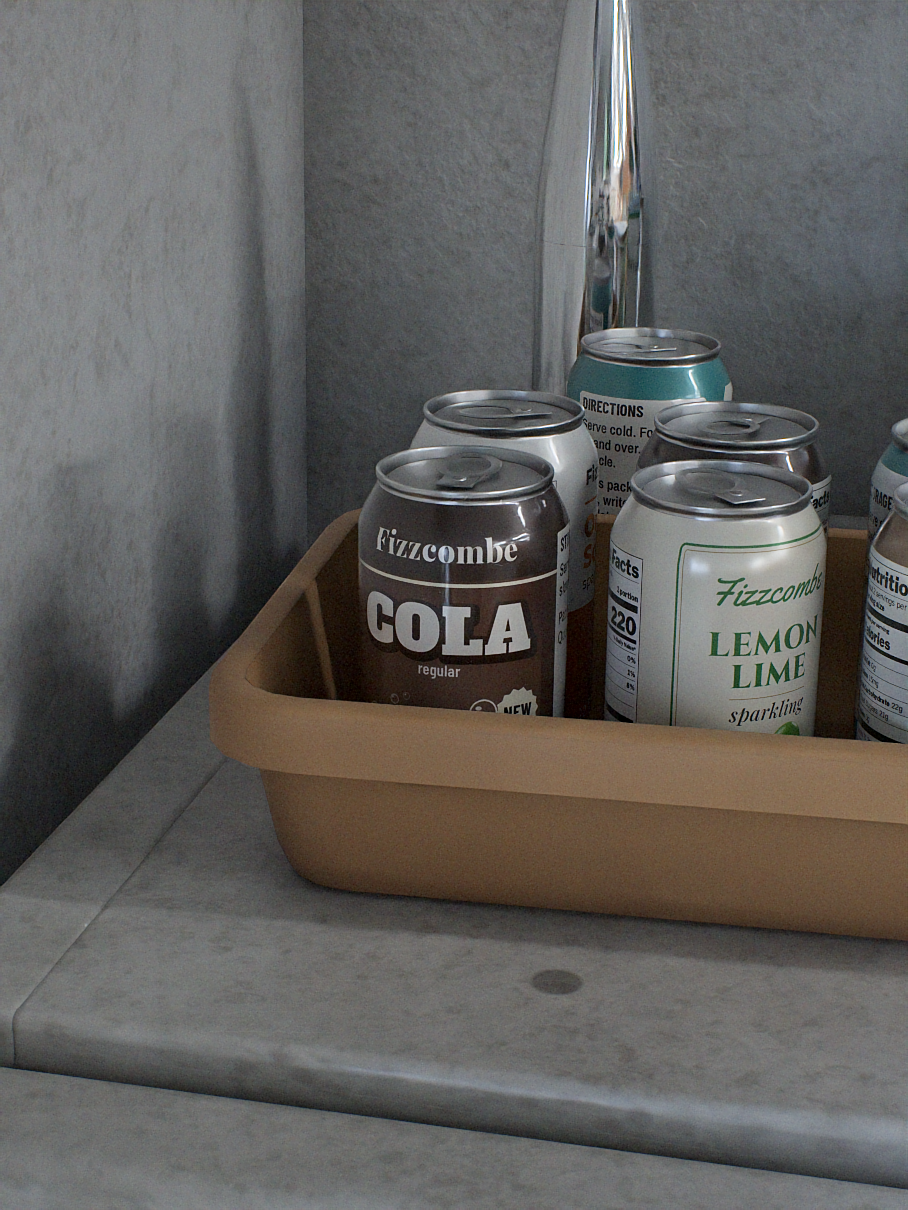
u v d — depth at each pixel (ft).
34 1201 1.873
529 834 2.222
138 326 3.063
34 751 2.833
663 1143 1.964
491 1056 2.014
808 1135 1.930
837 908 2.202
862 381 3.655
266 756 2.196
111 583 3.045
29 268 2.692
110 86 2.892
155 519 3.192
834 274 3.611
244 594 3.628
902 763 2.084
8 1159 1.885
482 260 3.731
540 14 3.586
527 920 2.265
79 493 2.906
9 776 2.762
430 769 2.165
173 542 3.275
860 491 3.712
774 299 3.645
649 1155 1.901
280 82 3.585
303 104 3.716
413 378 3.821
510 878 2.251
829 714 2.745
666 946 2.216
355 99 3.694
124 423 3.042
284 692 2.400
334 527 2.731
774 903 2.211
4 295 2.629
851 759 2.092
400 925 2.251
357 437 3.877
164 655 3.278
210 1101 1.963
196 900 2.297
